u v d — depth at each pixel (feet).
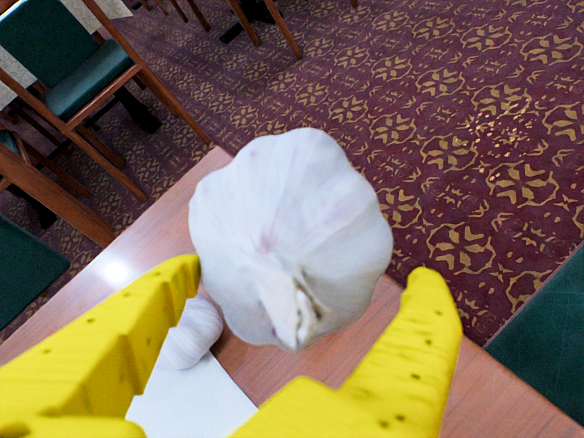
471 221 3.688
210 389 0.941
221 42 8.287
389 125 4.835
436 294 0.308
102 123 8.640
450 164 4.138
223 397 0.915
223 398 0.914
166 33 10.026
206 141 6.309
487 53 4.791
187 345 0.906
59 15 4.648
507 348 1.560
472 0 5.472
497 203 3.675
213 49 8.266
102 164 5.701
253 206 0.324
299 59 6.554
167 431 0.931
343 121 5.242
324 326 0.240
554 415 0.646
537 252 3.286
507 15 5.006
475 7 5.362
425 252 3.716
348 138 5.021
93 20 5.712
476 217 3.689
